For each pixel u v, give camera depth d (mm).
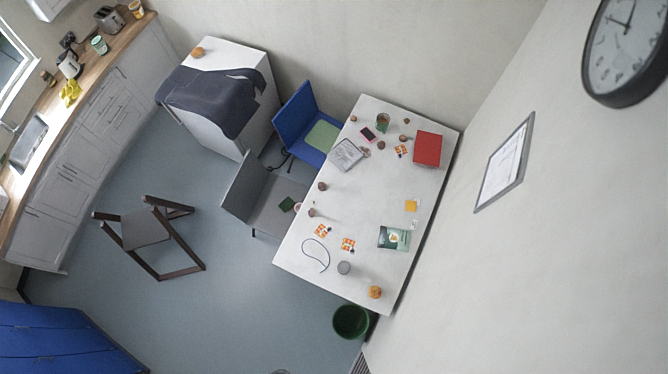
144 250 2361
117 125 2369
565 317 353
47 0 1405
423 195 1785
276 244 2409
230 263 2347
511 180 801
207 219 2473
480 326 604
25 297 2062
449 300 884
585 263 364
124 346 2048
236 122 1901
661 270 216
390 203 1767
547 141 662
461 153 1767
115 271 2281
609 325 261
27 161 1857
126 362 1834
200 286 2272
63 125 1782
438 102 1859
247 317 2198
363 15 1504
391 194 1787
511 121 1017
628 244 289
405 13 1382
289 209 2050
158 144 2726
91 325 1985
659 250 230
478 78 1534
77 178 2115
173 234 1956
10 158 1696
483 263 764
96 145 2213
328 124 2280
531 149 748
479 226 930
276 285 2293
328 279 1614
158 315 2169
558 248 454
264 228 2002
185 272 2279
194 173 2620
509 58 1322
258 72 2000
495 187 915
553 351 339
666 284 200
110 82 2108
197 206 2512
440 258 1228
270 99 2407
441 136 1846
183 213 2456
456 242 1106
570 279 384
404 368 949
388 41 1598
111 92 2169
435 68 1621
